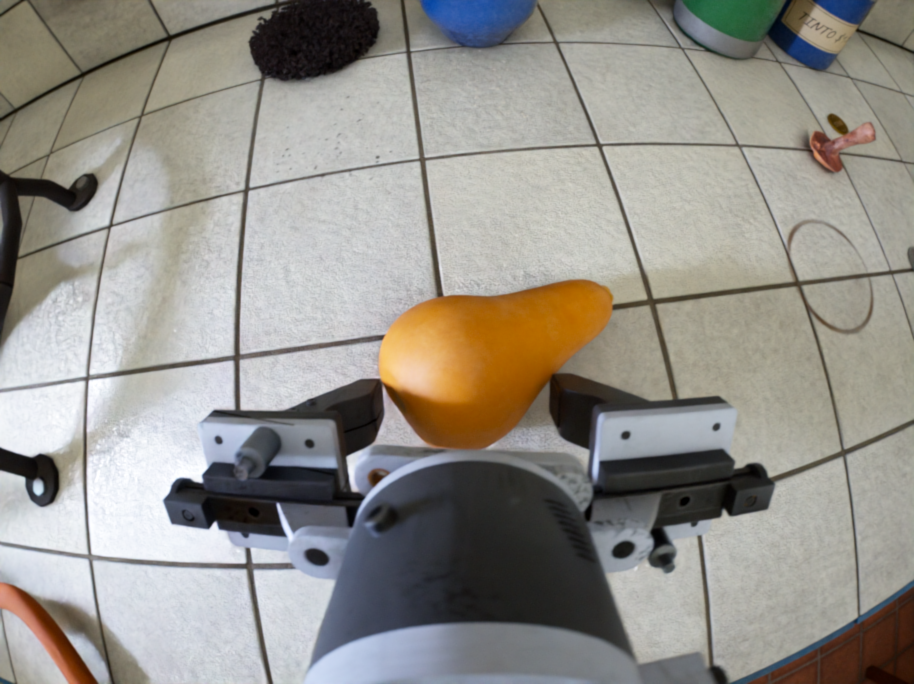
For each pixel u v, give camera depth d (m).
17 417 0.221
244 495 0.115
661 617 0.189
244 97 0.295
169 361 0.232
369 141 0.275
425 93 0.289
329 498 0.115
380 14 0.321
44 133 0.304
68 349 0.236
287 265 0.249
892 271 0.249
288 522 0.105
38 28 0.251
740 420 0.219
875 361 0.226
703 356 0.230
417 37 0.309
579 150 0.272
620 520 0.098
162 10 0.297
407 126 0.279
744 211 0.259
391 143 0.274
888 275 0.246
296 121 0.283
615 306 0.241
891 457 0.206
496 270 0.246
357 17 0.292
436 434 0.171
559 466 0.099
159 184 0.272
